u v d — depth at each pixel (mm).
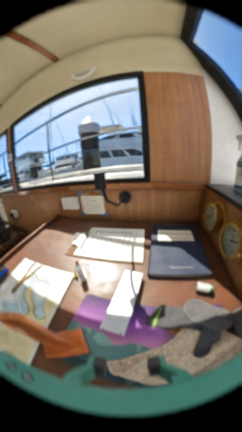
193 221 620
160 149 515
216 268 311
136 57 306
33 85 378
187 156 502
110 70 372
